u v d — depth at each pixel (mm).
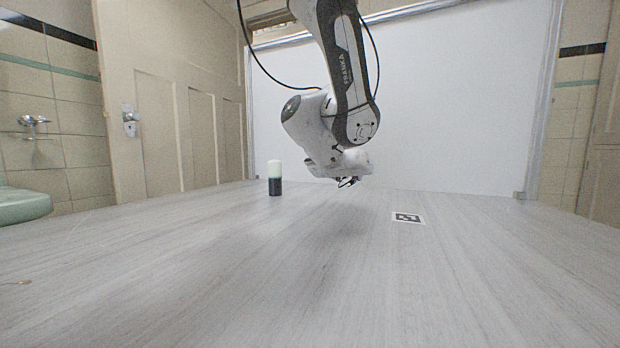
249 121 1223
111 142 908
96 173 1003
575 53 1011
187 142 1239
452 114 845
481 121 810
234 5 1730
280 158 1203
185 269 313
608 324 217
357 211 610
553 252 369
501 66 767
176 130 1180
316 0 272
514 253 365
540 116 720
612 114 912
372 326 213
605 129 931
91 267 317
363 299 251
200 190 912
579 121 1034
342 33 286
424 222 519
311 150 481
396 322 218
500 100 780
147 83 1027
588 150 1008
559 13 677
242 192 873
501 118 785
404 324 216
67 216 555
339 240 415
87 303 243
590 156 996
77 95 930
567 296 258
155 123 1072
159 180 1105
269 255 355
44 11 836
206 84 1350
